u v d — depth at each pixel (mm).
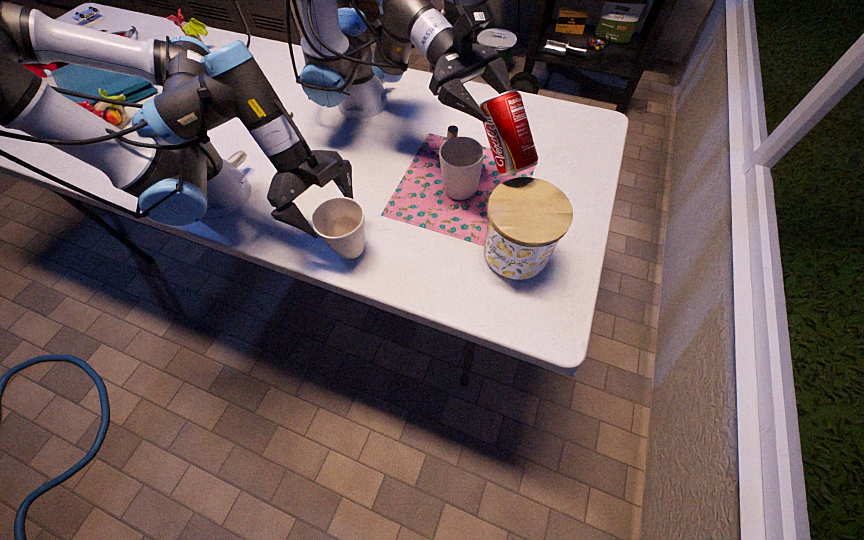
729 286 1013
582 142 860
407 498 1127
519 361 1337
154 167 544
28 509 1135
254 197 795
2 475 1185
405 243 723
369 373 1327
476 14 517
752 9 1617
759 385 833
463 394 1282
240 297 1499
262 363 1355
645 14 2145
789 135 1036
